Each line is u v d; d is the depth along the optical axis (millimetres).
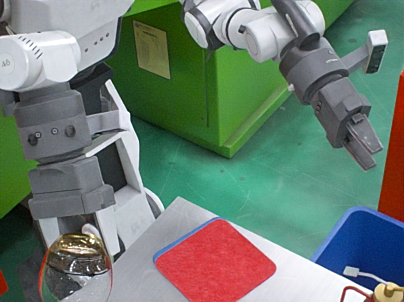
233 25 1335
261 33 1160
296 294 1427
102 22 1435
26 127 915
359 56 1161
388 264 2057
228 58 2615
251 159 2867
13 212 2701
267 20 1173
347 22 3494
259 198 2721
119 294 1446
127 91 2953
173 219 1578
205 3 1406
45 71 900
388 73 3207
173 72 2712
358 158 1129
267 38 1161
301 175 2794
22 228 2666
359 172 2792
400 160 2000
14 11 1328
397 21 3485
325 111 1125
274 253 1501
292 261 1485
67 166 924
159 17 2575
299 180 2776
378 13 3538
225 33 1370
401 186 2056
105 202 929
